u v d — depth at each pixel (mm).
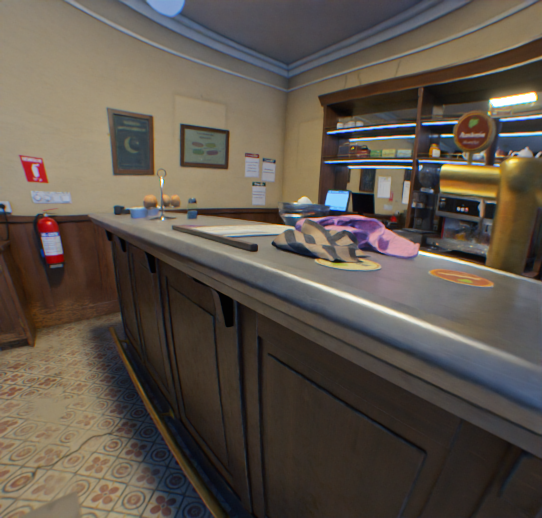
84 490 1097
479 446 328
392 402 418
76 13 2022
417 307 262
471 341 187
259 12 2289
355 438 496
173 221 1023
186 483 1226
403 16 2154
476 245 2070
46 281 2413
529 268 1973
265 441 765
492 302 302
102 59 2174
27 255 2258
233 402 804
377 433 456
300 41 2694
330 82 2961
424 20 2089
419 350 203
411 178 2383
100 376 1898
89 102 2206
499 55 1620
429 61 2174
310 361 534
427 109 2199
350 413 492
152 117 2550
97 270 2728
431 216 2292
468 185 534
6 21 1850
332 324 259
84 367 1972
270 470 776
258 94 3224
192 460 1358
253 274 343
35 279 2351
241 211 3660
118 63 2246
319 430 566
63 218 2345
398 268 423
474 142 519
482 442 325
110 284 2868
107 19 2129
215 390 929
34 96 1999
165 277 1074
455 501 366
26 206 2154
